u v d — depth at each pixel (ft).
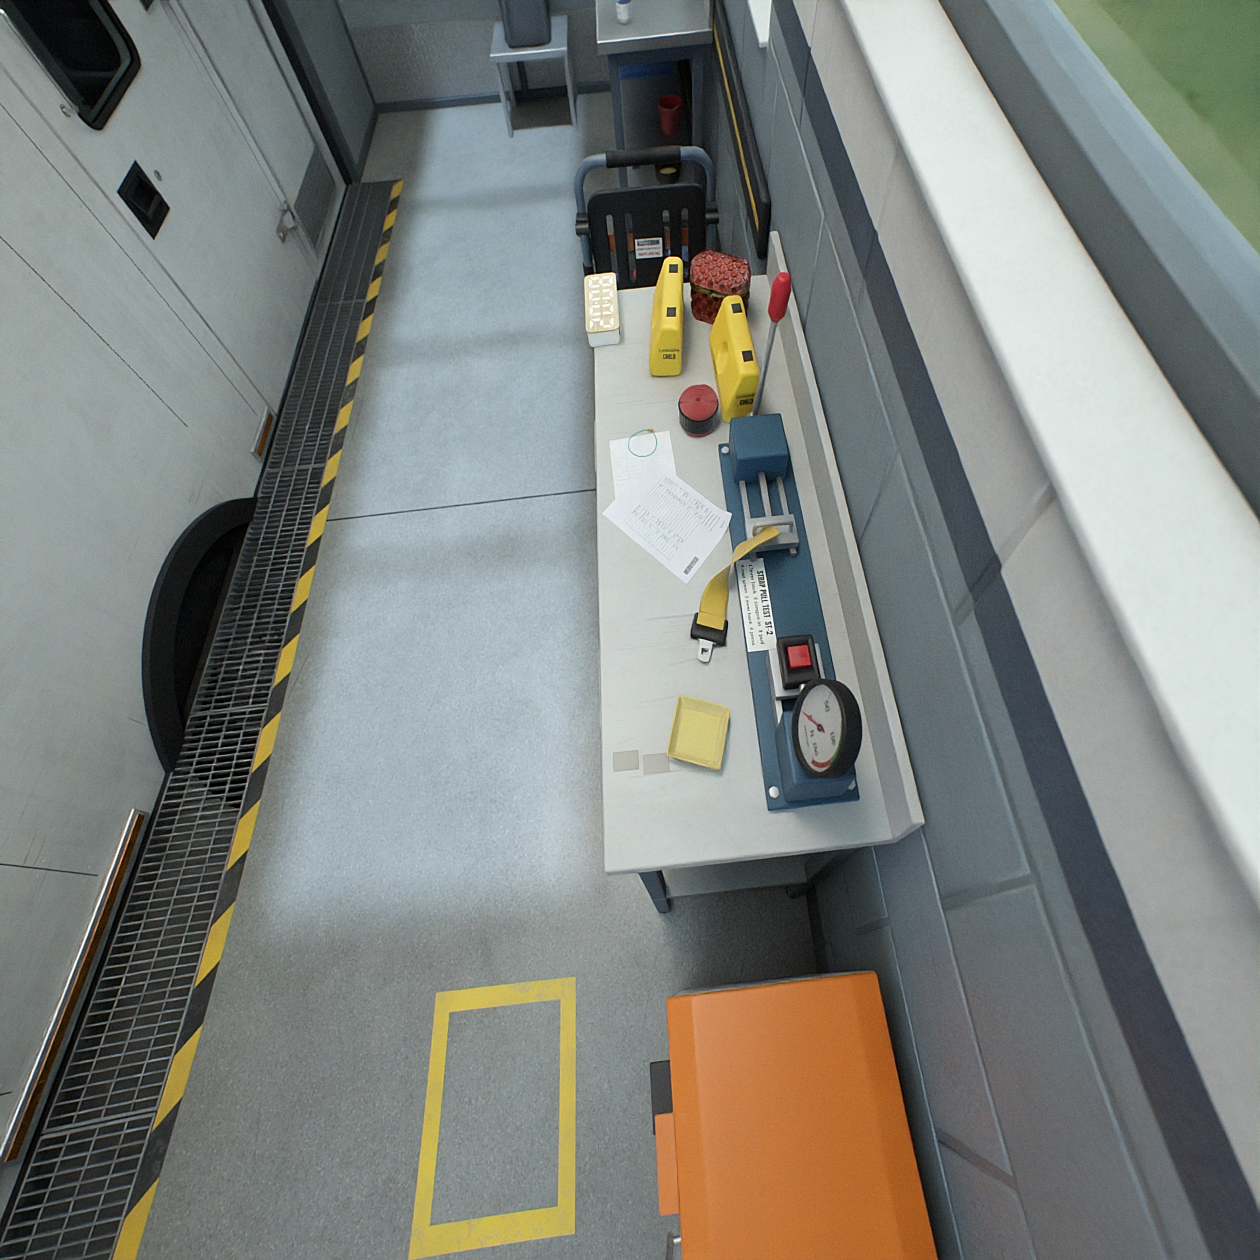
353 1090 4.656
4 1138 4.485
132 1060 5.409
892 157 2.318
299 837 5.510
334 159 10.007
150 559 5.850
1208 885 1.179
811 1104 2.647
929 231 2.062
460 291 8.929
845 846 2.703
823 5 2.992
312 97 9.347
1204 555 1.292
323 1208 4.375
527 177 10.213
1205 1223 1.290
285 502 7.365
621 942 5.016
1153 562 1.290
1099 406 1.489
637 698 3.030
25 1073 4.639
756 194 4.562
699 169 7.227
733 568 3.341
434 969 4.986
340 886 5.306
